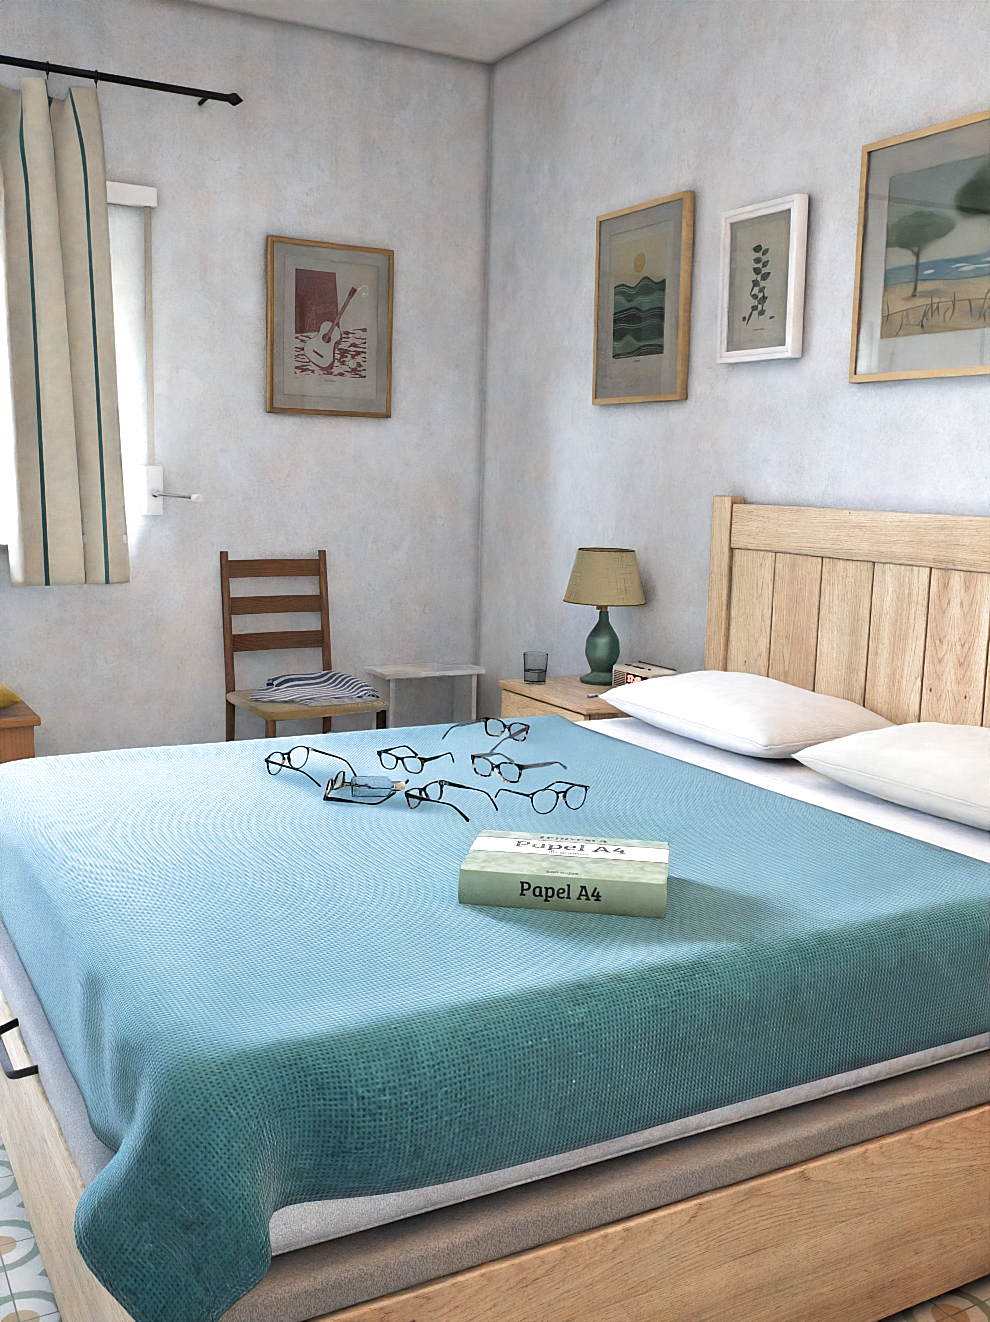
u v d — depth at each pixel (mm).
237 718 4449
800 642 3254
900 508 3003
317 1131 1333
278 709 3995
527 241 4412
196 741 4388
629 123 3861
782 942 1670
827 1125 1708
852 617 3091
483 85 4561
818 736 2733
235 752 2716
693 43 3579
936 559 2845
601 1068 1500
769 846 2133
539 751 2817
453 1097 1388
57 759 2590
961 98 2792
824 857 2078
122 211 4021
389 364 4503
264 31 4156
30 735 3741
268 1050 1325
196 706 4370
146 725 4295
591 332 4096
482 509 4792
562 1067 1466
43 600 4073
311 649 4548
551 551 4377
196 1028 1368
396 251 4489
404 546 4669
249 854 2013
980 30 2740
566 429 4255
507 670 4687
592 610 4173
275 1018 1411
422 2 3976
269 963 1572
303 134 4268
